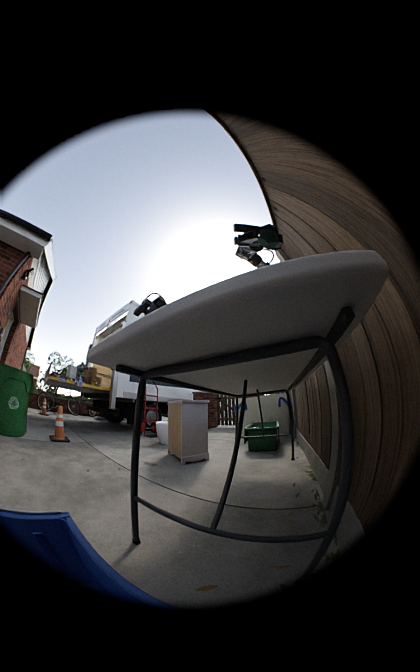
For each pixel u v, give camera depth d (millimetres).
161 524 375
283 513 333
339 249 182
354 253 68
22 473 326
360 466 151
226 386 815
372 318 155
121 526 312
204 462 1239
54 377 1687
